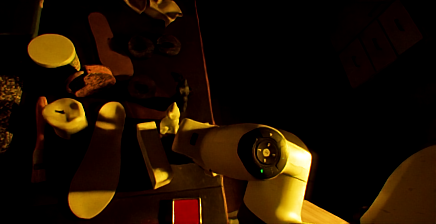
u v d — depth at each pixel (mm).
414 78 2032
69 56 553
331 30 2253
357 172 1874
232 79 1901
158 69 693
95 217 493
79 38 660
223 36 2078
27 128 526
